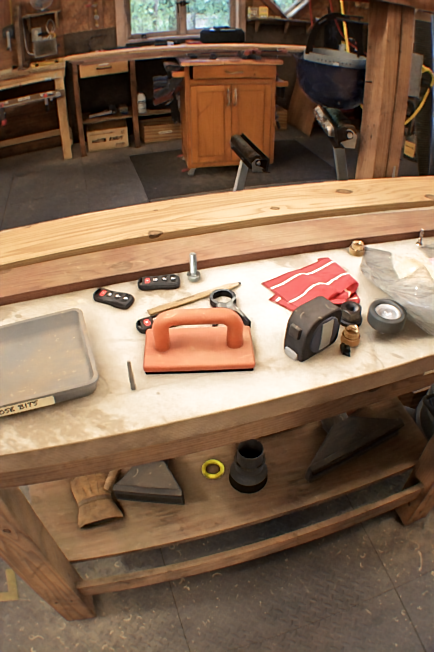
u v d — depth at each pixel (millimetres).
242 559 1076
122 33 3594
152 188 3214
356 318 703
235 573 1221
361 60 1121
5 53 3384
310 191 1059
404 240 928
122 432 569
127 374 646
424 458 1147
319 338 644
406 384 756
